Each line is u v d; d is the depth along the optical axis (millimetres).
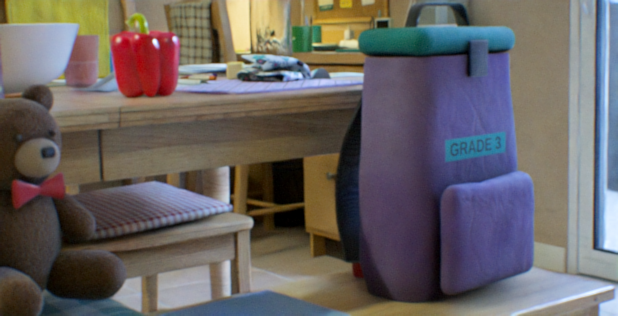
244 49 4023
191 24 3545
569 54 3211
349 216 1453
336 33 4179
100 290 1077
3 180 1030
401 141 1324
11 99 1050
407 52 1318
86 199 2060
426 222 1330
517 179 1397
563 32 3219
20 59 1469
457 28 1352
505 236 1377
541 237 3382
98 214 1926
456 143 1350
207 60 3514
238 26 4198
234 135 1440
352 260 1421
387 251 1351
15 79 1484
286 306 1339
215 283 2296
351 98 1479
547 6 3262
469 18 3559
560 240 3315
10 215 1040
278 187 4179
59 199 1106
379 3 3940
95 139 1311
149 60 1386
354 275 1501
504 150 1425
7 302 973
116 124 1258
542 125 3330
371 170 1365
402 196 1330
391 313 1307
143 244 1849
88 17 2236
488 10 3480
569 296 1366
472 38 1360
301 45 3546
